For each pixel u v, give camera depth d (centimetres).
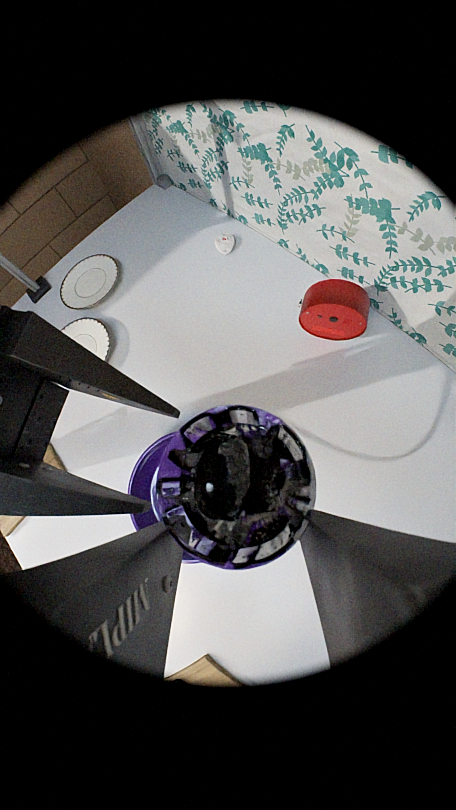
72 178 101.5
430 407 40.6
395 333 44.9
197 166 51.8
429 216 26.4
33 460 15.8
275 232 51.6
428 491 37.3
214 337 50.1
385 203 29.9
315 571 8.5
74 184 104.4
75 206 112.7
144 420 47.7
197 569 39.5
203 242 57.2
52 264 125.1
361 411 42.3
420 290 35.9
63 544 43.6
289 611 35.8
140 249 59.7
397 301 41.1
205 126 40.0
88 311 57.0
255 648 34.8
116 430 48.0
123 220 64.0
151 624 6.7
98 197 117.4
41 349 11.9
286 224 47.4
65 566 5.5
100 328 53.0
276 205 45.2
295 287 50.5
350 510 38.5
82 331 54.1
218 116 36.0
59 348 12.4
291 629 34.9
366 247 37.9
